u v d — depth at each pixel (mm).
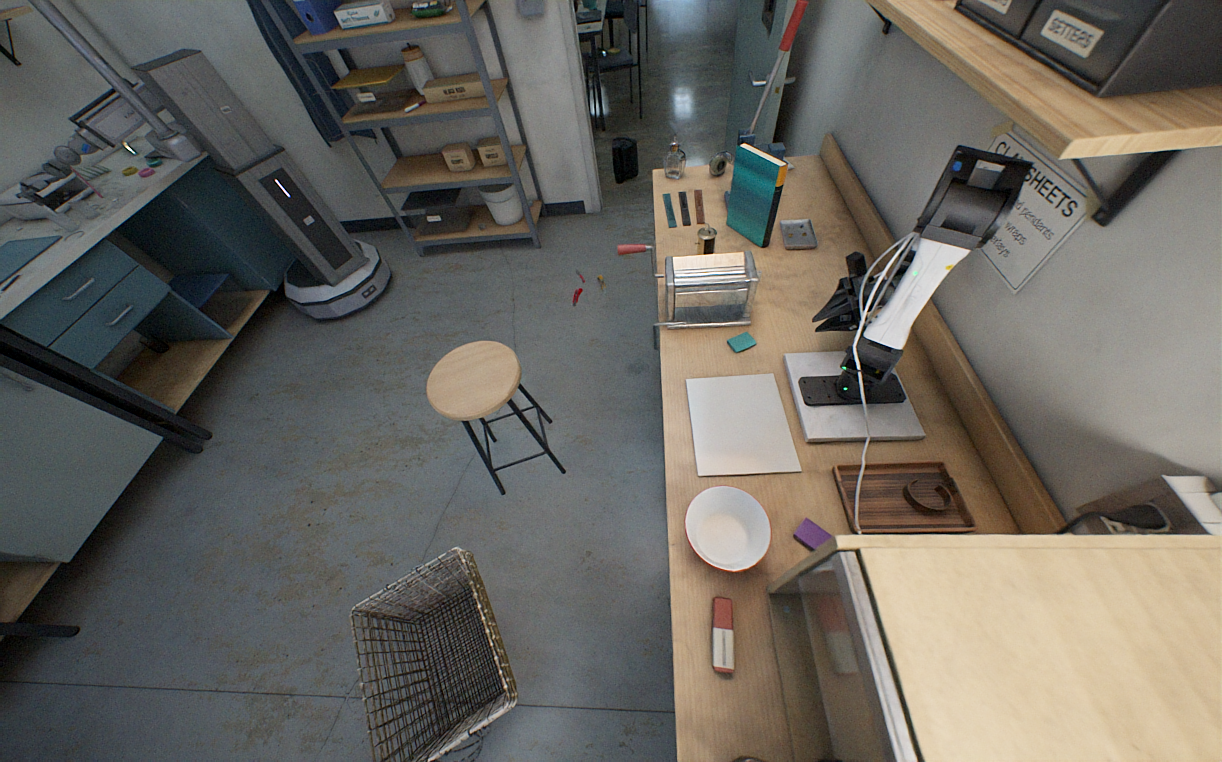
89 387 1797
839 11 1277
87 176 1991
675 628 646
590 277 2549
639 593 1486
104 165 2098
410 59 2115
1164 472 494
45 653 1586
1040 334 647
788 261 1118
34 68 1936
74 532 1615
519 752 1264
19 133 1882
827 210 1232
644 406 1952
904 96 969
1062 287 610
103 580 1734
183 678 1484
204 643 1545
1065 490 616
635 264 2576
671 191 1385
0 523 1436
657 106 3918
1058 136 394
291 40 1861
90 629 1621
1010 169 551
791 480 764
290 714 1385
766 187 1035
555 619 1466
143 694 1468
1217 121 373
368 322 2526
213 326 2183
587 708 1309
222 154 1781
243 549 1748
